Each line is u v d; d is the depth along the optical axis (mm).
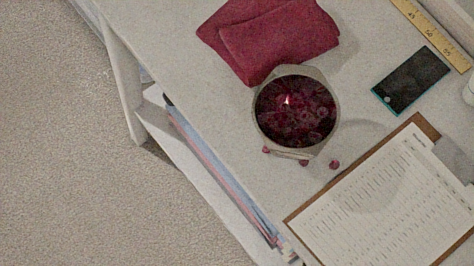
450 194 1514
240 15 1626
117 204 2296
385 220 1494
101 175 2328
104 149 2357
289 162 1539
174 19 1650
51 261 2232
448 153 1536
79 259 2235
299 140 1527
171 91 1590
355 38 1639
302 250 1476
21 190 2307
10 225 2268
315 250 1472
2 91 2423
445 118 1576
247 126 1565
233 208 2064
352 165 1535
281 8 1619
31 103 2409
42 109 2402
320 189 1519
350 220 1494
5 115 2393
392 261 1466
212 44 1614
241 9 1651
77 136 2371
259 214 1909
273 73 1537
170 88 1593
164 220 2281
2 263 2227
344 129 1565
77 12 2526
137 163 2343
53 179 2321
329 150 1548
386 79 1596
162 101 2171
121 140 2368
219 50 1608
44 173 2327
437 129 1567
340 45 1633
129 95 2078
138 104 2151
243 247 2029
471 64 1622
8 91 2423
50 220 2276
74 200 2299
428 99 1591
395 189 1517
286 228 1491
